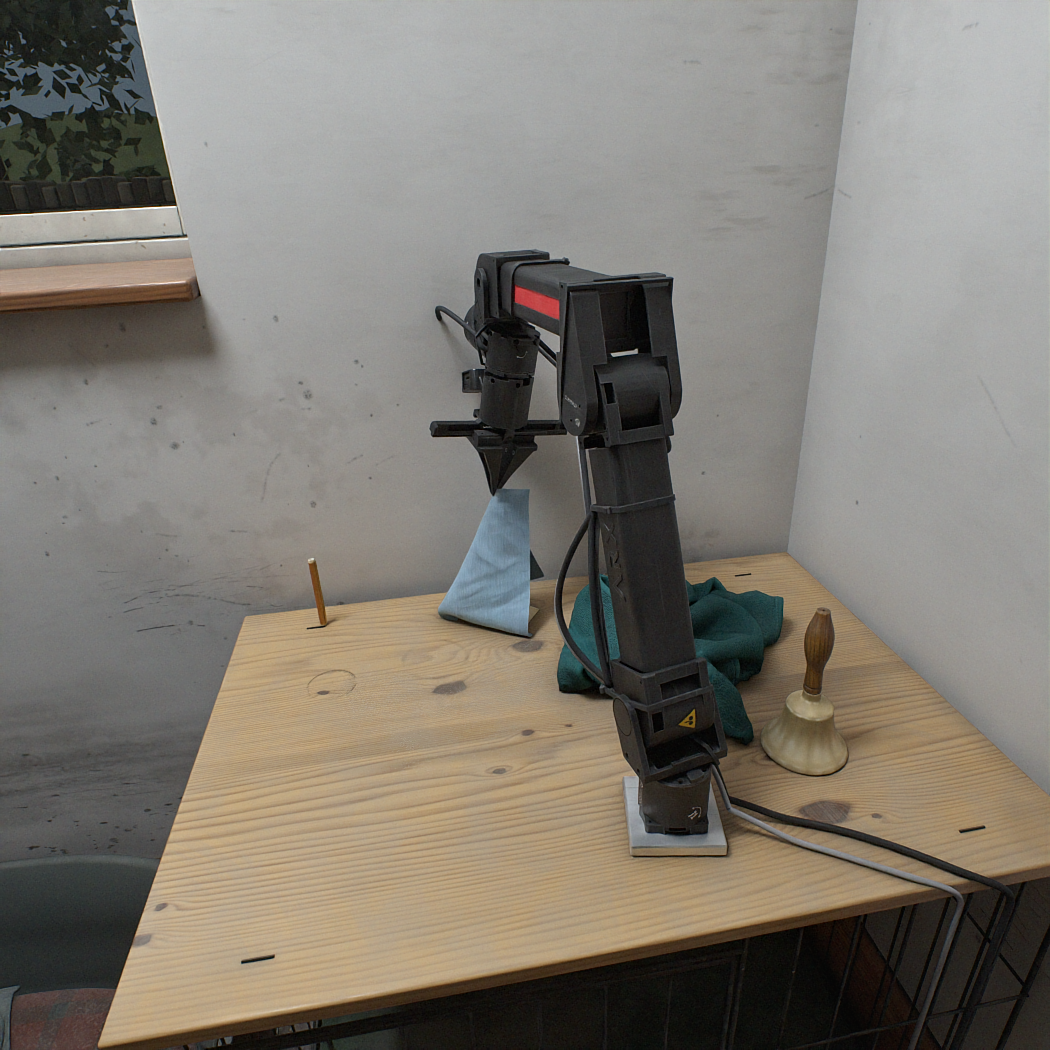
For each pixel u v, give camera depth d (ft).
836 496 3.165
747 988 3.430
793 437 3.388
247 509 3.094
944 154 2.323
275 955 1.773
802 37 2.675
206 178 2.551
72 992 3.527
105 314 2.681
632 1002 3.410
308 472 3.069
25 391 2.747
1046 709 2.161
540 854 2.013
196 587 3.207
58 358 2.717
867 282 2.789
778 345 3.180
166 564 3.138
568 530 3.399
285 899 1.914
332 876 1.974
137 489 2.978
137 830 3.726
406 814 2.161
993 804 2.101
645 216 2.855
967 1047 2.673
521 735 2.452
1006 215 2.111
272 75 2.454
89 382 2.772
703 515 3.487
